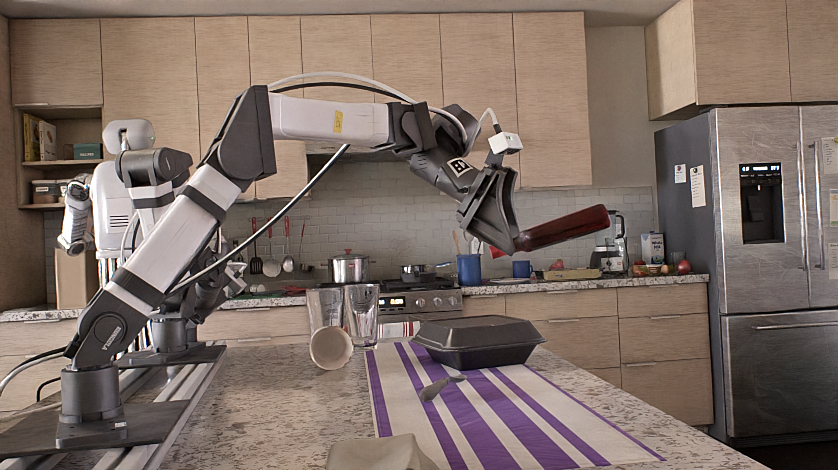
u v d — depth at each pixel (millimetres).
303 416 1008
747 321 3552
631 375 3653
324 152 3624
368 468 704
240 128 881
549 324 3610
